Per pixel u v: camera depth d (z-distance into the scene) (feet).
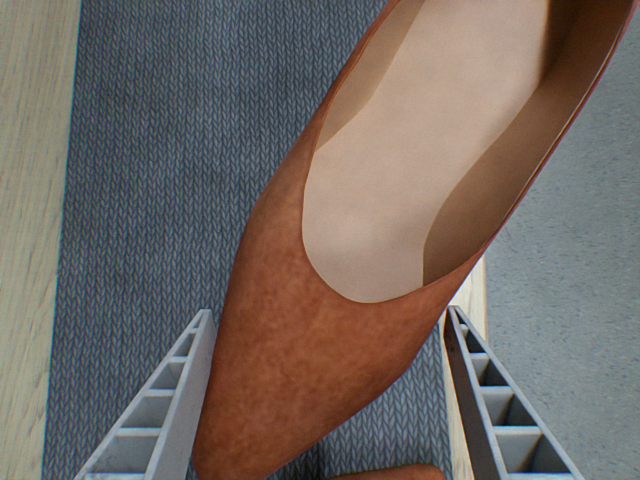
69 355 1.272
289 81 1.386
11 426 1.258
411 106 0.636
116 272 1.310
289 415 0.547
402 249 0.664
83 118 1.428
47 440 1.228
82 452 1.213
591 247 3.604
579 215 3.665
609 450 3.293
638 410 3.329
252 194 1.321
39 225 1.378
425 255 0.663
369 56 0.601
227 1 1.468
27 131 1.452
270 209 0.564
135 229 1.333
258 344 0.545
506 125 0.627
